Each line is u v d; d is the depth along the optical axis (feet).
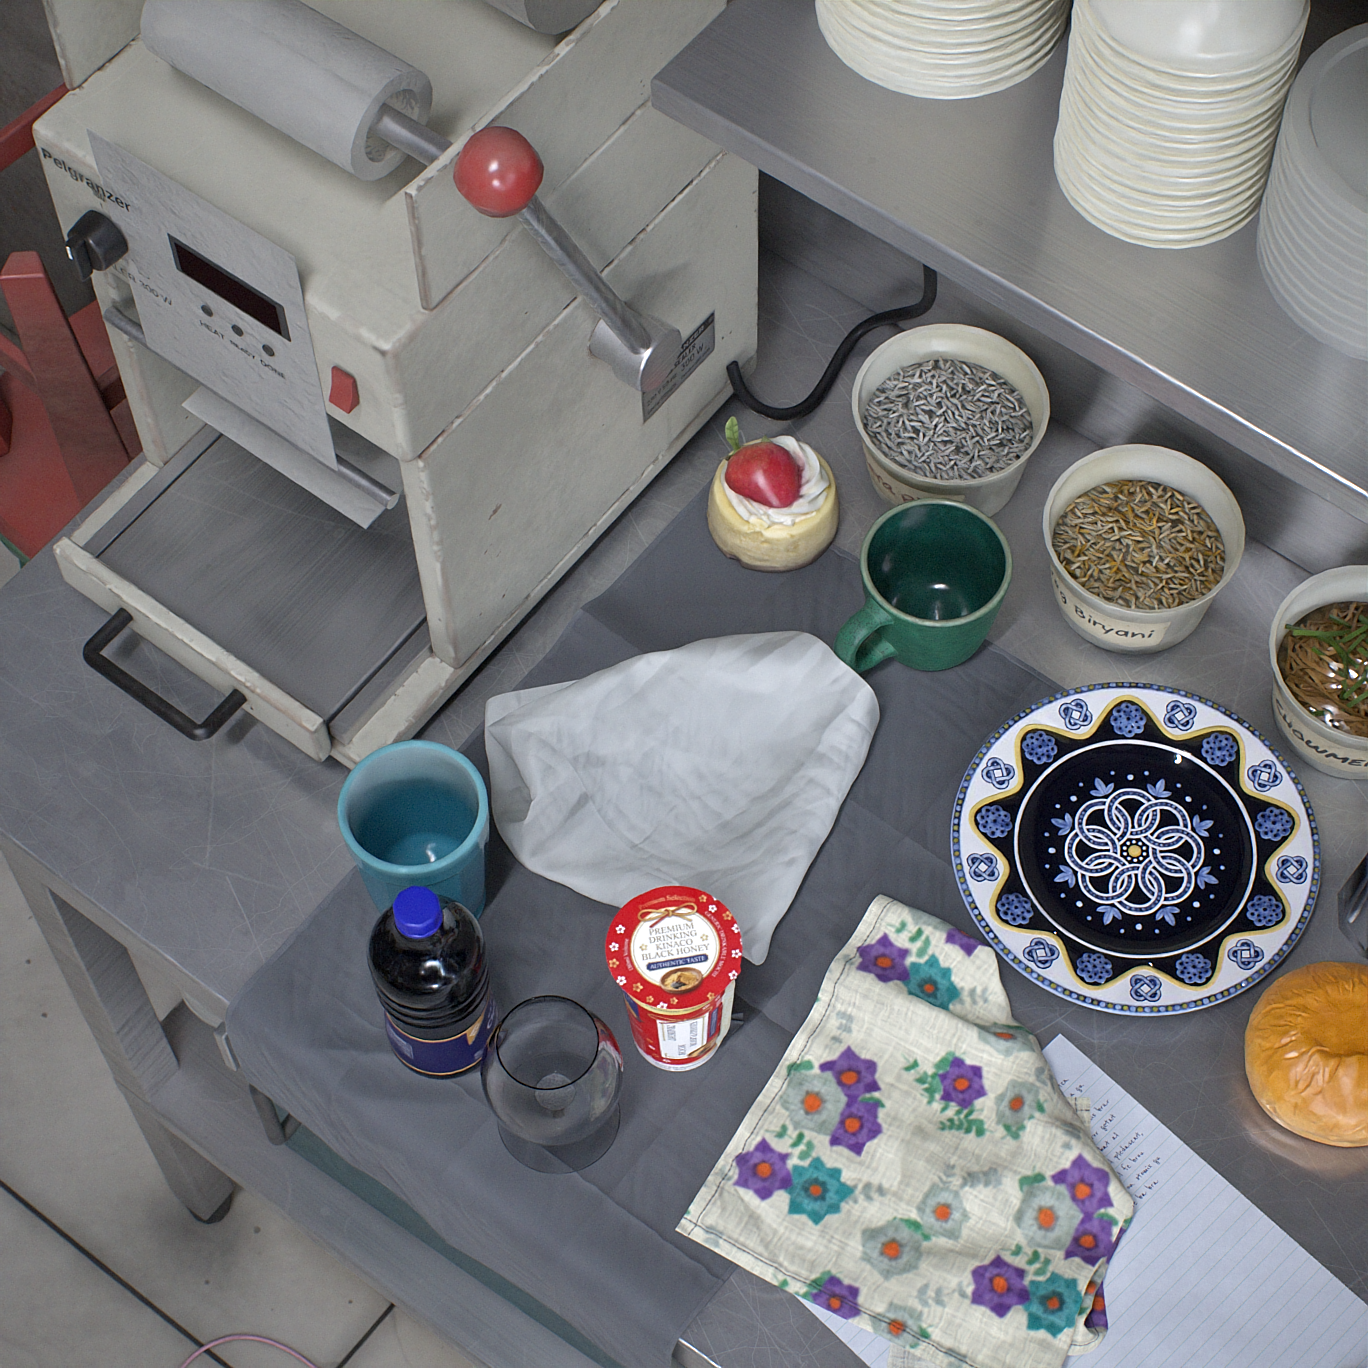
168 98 4.812
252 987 5.232
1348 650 5.369
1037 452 5.810
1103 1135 5.078
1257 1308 4.912
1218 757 5.395
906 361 5.740
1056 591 5.558
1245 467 5.541
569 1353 6.765
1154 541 5.497
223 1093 7.107
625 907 4.914
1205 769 5.394
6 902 8.470
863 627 5.344
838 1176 5.037
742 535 5.600
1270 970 5.172
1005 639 5.592
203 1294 7.861
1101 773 5.407
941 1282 4.914
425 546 5.101
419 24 4.885
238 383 5.006
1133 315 4.062
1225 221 4.109
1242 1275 4.942
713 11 4.805
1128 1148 5.064
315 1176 6.995
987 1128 5.048
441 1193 5.100
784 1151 5.063
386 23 4.888
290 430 5.010
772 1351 4.891
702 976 4.848
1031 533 5.713
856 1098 5.091
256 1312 7.835
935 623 5.317
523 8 4.658
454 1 4.911
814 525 5.586
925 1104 5.093
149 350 5.156
